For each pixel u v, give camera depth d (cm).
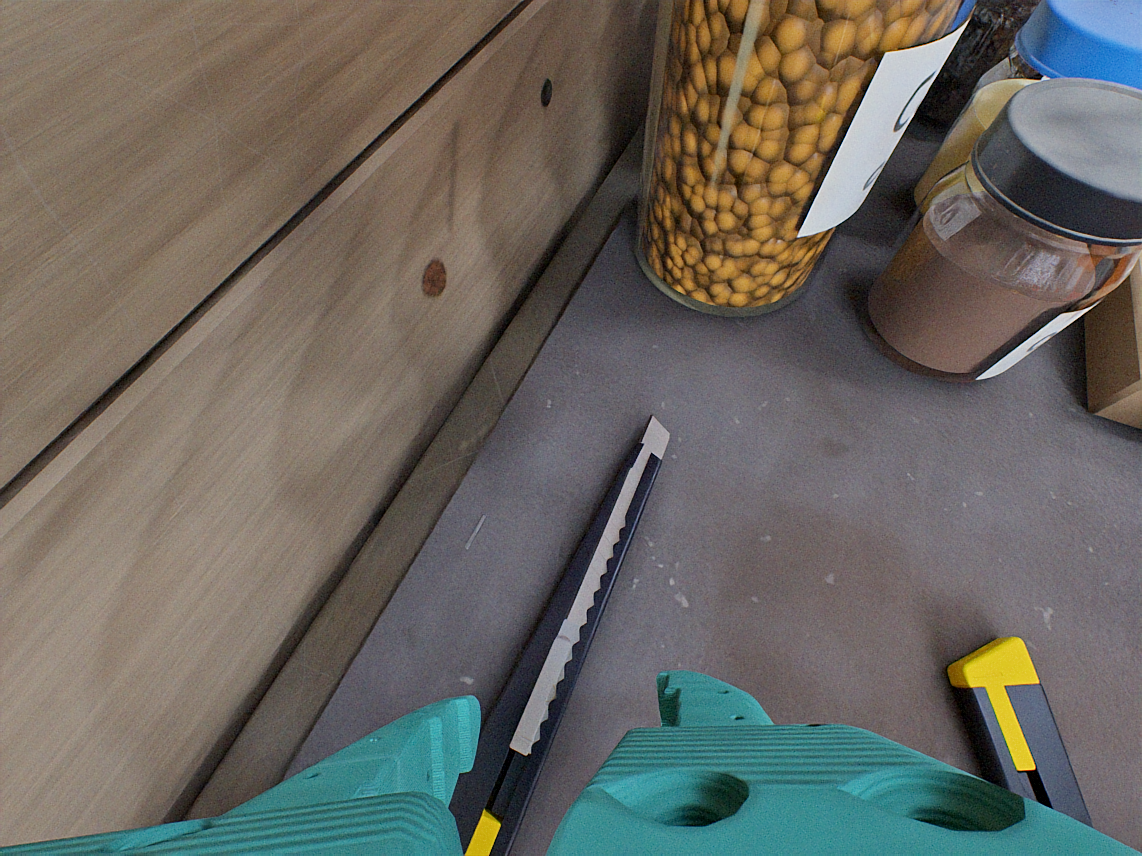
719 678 13.2
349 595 14.3
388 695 12.9
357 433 14.1
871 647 13.5
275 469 11.7
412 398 16.2
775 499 15.5
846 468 16.1
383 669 13.2
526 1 14.6
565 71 17.6
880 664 13.4
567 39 16.9
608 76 21.3
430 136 12.4
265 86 8.3
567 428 16.6
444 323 16.3
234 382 9.8
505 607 13.9
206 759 13.3
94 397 7.7
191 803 13.4
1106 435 16.7
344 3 9.1
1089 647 13.6
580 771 12.2
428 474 16.1
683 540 14.9
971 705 12.4
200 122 7.6
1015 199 12.5
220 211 8.4
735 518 15.2
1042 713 12.2
